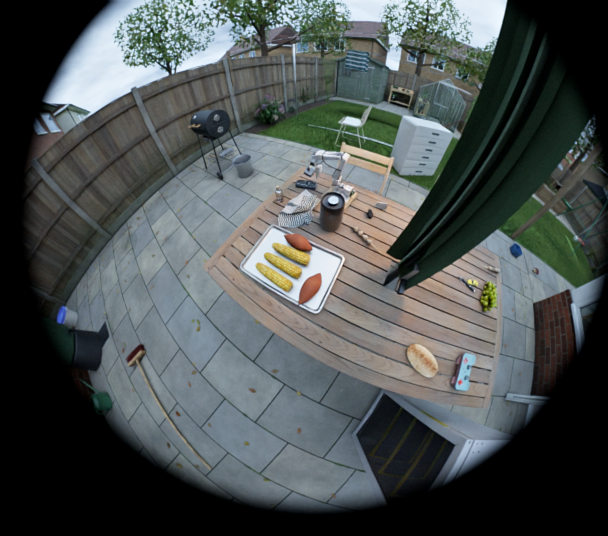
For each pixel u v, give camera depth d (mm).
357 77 5187
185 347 822
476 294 503
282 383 767
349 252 693
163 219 1700
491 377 225
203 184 2153
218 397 609
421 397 278
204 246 1482
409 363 379
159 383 523
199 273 1286
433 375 318
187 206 1856
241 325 1037
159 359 672
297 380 789
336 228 739
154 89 1283
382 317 509
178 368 680
